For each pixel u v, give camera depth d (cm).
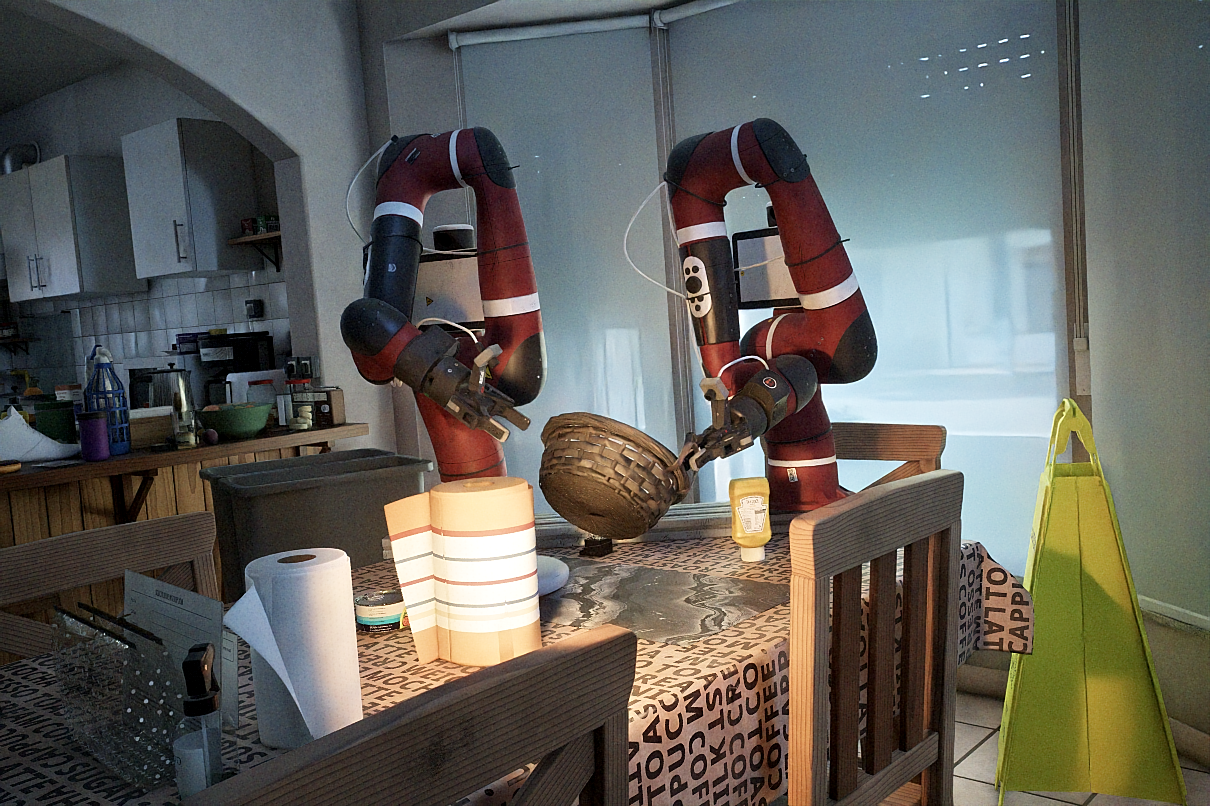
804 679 136.9
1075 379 305.6
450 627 147.1
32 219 524.3
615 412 393.8
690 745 130.9
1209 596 263.4
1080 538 240.6
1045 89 298.6
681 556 201.9
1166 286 267.6
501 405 180.8
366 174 404.6
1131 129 274.4
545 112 386.8
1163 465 274.0
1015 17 301.7
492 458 220.9
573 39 383.6
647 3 369.4
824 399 353.4
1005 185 308.3
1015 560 318.2
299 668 121.8
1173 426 269.5
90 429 309.3
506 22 380.0
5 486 288.1
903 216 329.0
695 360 385.4
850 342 195.6
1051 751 246.0
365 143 404.4
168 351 463.0
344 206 397.3
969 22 310.0
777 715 145.4
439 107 394.4
